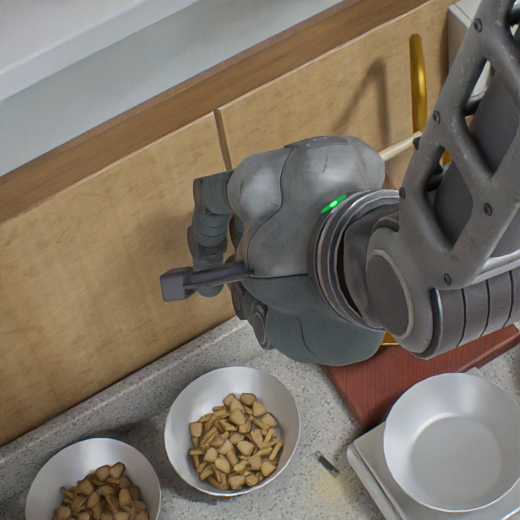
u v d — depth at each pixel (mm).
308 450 1119
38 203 924
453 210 588
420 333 639
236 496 1100
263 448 1113
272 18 927
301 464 1111
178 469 1088
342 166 787
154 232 1014
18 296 978
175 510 1099
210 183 882
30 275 969
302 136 1031
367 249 674
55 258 972
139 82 900
